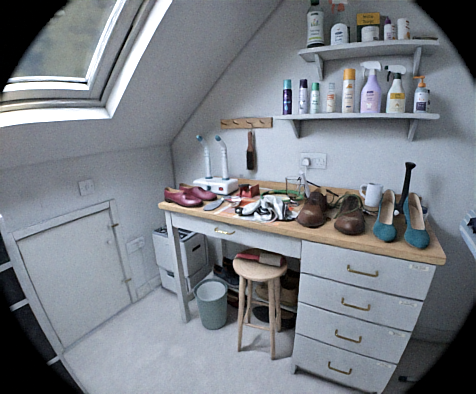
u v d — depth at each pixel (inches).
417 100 33.74
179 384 41.32
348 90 39.15
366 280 29.95
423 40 29.36
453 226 39.09
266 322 56.79
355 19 38.42
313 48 38.07
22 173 37.84
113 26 31.90
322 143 48.17
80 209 48.72
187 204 44.71
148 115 51.50
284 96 44.65
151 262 69.23
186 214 45.57
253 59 50.60
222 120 58.34
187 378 42.67
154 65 39.66
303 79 43.32
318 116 40.97
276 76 49.14
